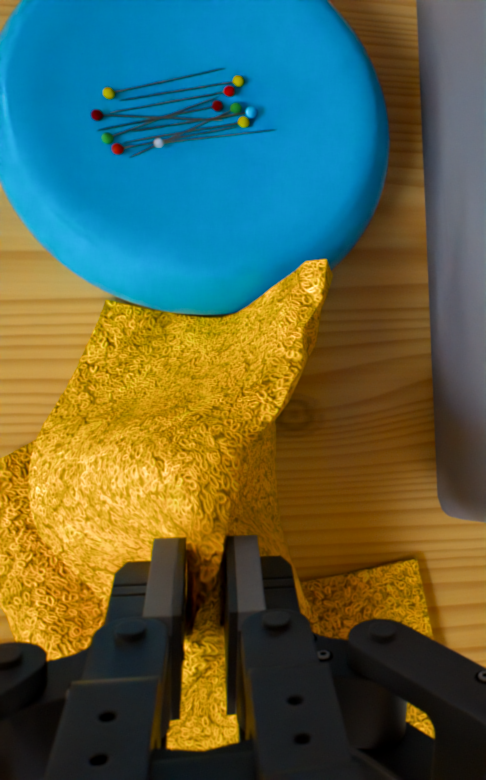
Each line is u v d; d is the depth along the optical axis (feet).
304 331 0.728
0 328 0.836
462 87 0.811
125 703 0.409
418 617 0.913
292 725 0.405
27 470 0.800
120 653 0.475
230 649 0.539
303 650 0.495
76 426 0.782
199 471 0.633
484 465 0.765
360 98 0.858
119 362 0.839
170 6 0.817
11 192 0.783
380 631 0.513
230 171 0.819
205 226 0.802
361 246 0.952
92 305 0.863
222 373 0.758
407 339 0.956
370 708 0.506
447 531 0.947
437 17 0.891
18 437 0.831
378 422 0.937
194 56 0.822
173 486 0.635
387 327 0.951
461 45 0.812
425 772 0.500
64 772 0.362
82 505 0.729
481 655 0.943
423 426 0.951
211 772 0.398
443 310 0.886
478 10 0.762
